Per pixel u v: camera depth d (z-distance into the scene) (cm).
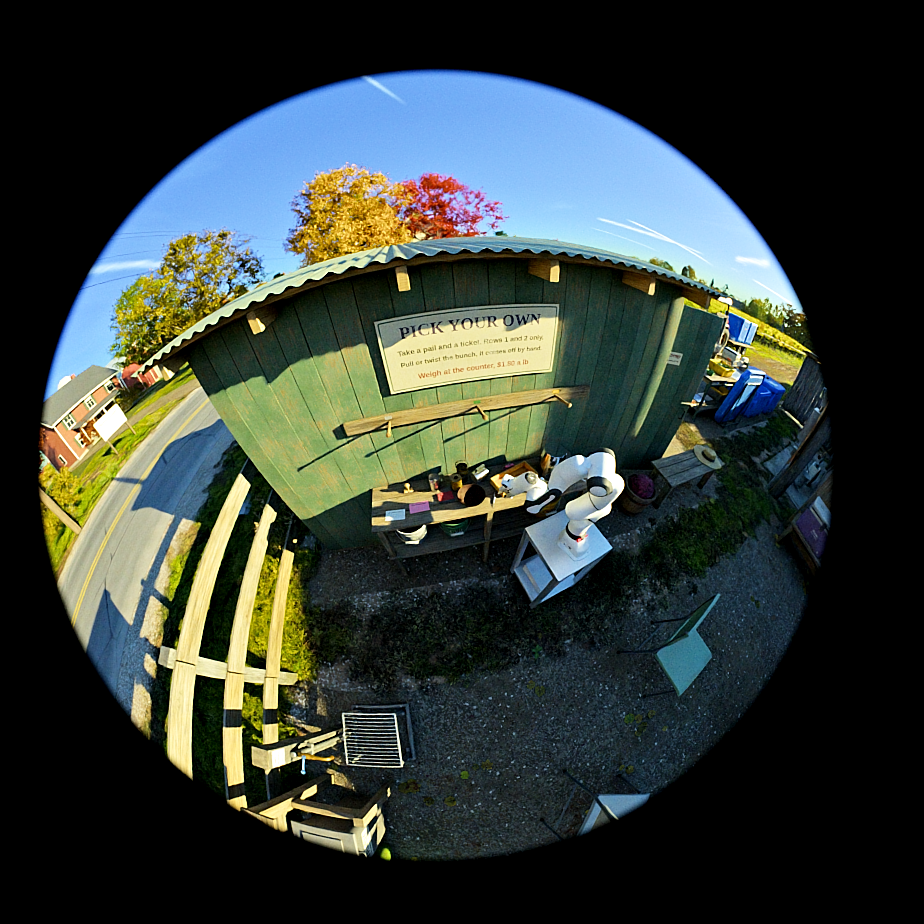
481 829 53.3
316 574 214.6
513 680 136.7
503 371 122.6
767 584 107.5
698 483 217.9
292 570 218.6
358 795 76.0
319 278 65.2
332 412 126.4
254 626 172.5
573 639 149.4
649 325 107.1
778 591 94.6
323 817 44.1
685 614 132.5
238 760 52.0
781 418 274.5
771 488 171.9
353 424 131.6
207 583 98.6
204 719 108.2
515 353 115.9
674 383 167.4
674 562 168.5
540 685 130.2
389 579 207.4
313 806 46.1
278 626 147.3
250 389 106.6
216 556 112.0
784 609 78.3
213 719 105.1
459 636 166.8
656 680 105.4
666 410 189.2
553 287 93.5
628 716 93.7
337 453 146.7
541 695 124.4
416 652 160.4
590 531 136.2
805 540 84.2
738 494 192.5
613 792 52.3
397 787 83.1
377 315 95.9
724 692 68.5
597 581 177.5
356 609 188.8
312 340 97.9
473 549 219.9
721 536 167.1
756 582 116.4
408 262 68.8
